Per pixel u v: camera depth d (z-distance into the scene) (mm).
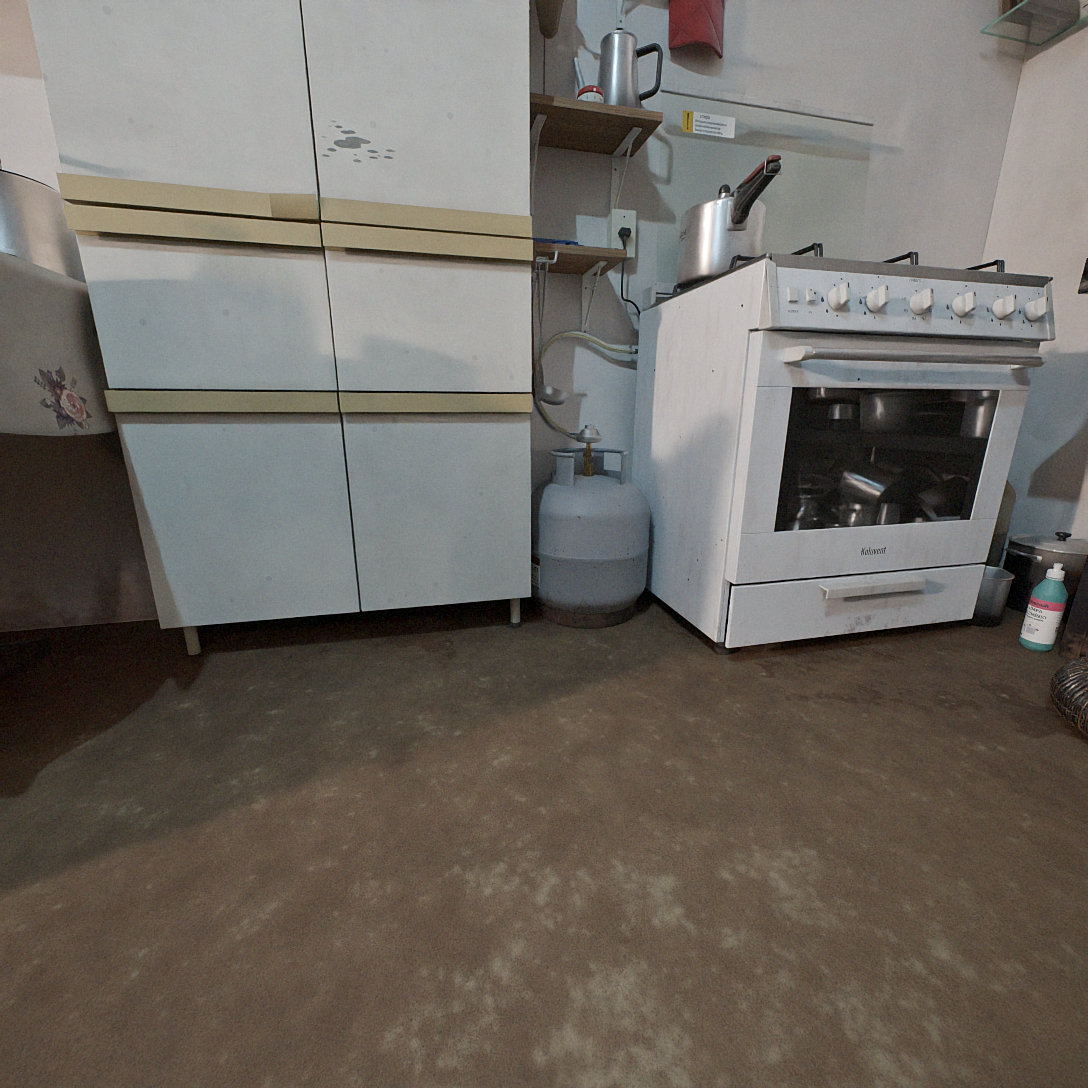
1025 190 1623
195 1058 459
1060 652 1209
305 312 1027
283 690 1061
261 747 882
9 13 1050
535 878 636
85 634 1322
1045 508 1621
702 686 1079
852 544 1139
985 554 1247
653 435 1421
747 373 1006
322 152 966
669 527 1360
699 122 1345
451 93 990
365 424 1108
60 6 832
